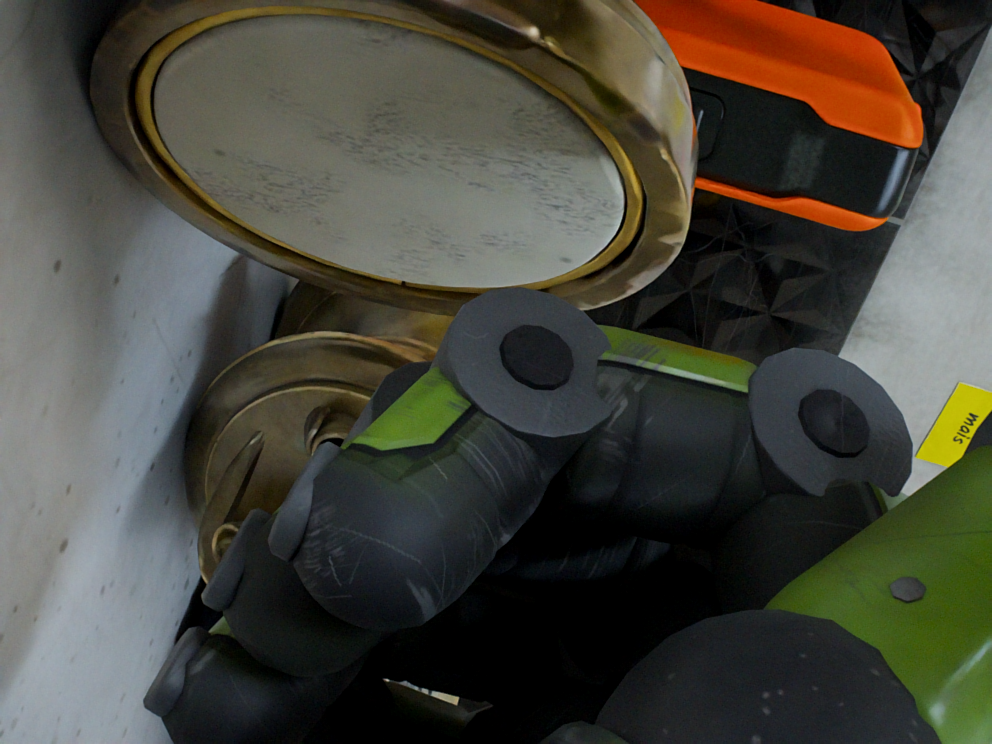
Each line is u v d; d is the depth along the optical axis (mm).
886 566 78
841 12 648
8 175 124
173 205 156
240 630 104
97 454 175
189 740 111
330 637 102
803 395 106
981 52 649
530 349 101
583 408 99
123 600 206
